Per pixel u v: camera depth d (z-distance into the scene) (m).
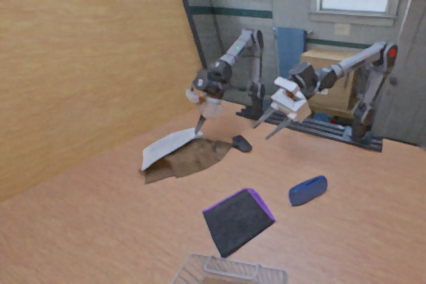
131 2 0.732
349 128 0.971
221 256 0.465
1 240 0.480
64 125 0.646
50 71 0.591
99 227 0.519
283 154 0.813
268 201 0.614
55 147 0.639
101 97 0.718
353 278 0.449
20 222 0.520
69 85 0.635
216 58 2.321
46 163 0.629
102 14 0.666
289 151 0.832
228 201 0.601
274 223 0.553
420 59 1.542
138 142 0.832
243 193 0.629
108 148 0.777
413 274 0.463
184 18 0.935
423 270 0.471
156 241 0.496
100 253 0.467
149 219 0.545
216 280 0.433
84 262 0.449
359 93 1.966
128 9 0.728
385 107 1.865
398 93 1.750
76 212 0.551
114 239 0.495
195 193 0.626
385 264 0.478
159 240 0.499
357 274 0.457
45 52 0.573
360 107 0.846
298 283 0.436
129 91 0.796
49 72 0.589
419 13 1.371
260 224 0.540
